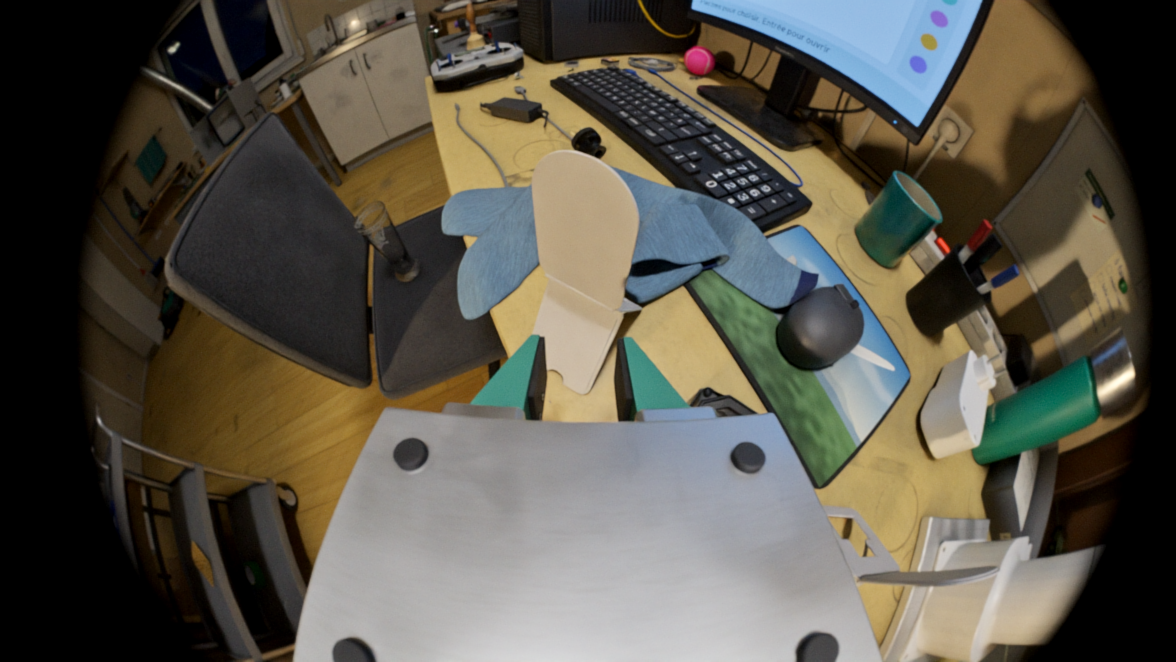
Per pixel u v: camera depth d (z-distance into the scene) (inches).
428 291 21.87
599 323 6.95
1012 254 7.95
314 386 33.65
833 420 7.59
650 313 9.06
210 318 35.29
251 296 7.98
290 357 10.84
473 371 37.56
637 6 17.13
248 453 25.33
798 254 10.52
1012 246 7.78
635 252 9.01
